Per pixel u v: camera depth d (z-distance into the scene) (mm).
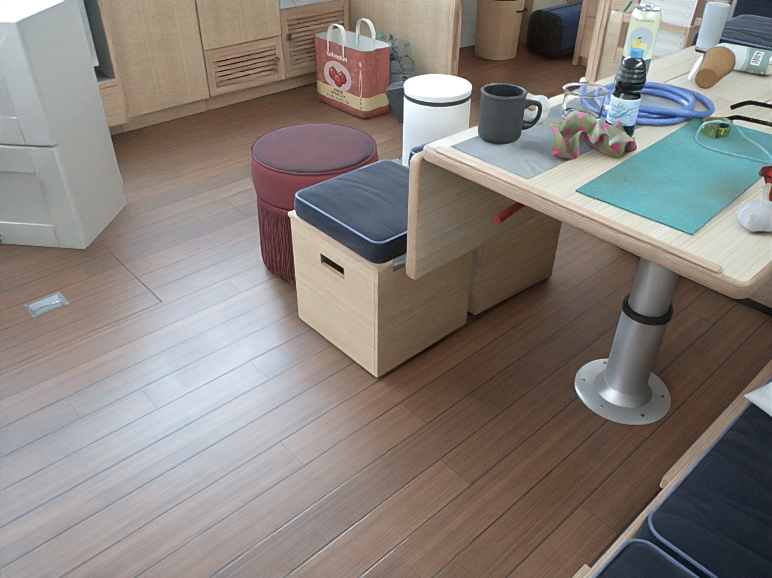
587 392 1740
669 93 1458
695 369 1835
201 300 2064
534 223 1969
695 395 1751
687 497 958
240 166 2865
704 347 1914
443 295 1813
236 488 1486
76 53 2157
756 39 1830
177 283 2138
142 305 2039
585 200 1066
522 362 1849
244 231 2414
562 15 4101
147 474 1514
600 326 1987
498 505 1460
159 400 1707
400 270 1626
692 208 1042
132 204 2569
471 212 1461
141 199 2604
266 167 1899
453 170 1197
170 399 1711
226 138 3114
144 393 1727
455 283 1828
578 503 1467
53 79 2044
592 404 1706
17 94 1976
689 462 1114
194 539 1380
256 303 2056
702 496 958
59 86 2078
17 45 1887
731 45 1628
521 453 1581
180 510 1437
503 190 1125
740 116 1308
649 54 1493
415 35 3399
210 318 1991
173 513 1431
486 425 1653
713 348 1911
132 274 2176
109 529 1396
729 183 1117
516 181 1100
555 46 4172
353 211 1652
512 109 1198
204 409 1684
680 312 2050
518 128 1230
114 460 1546
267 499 1464
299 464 1544
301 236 1776
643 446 1605
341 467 1539
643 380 1673
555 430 1643
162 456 1558
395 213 1641
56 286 2114
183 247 2317
